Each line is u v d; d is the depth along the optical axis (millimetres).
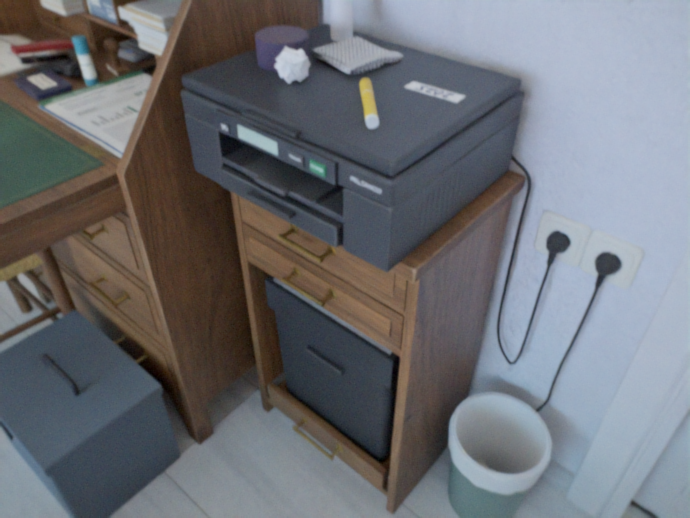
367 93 764
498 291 1145
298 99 786
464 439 1268
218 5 906
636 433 1070
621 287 948
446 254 826
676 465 1153
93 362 1239
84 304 1445
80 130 1018
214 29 919
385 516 1258
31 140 993
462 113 756
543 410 1228
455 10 912
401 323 895
